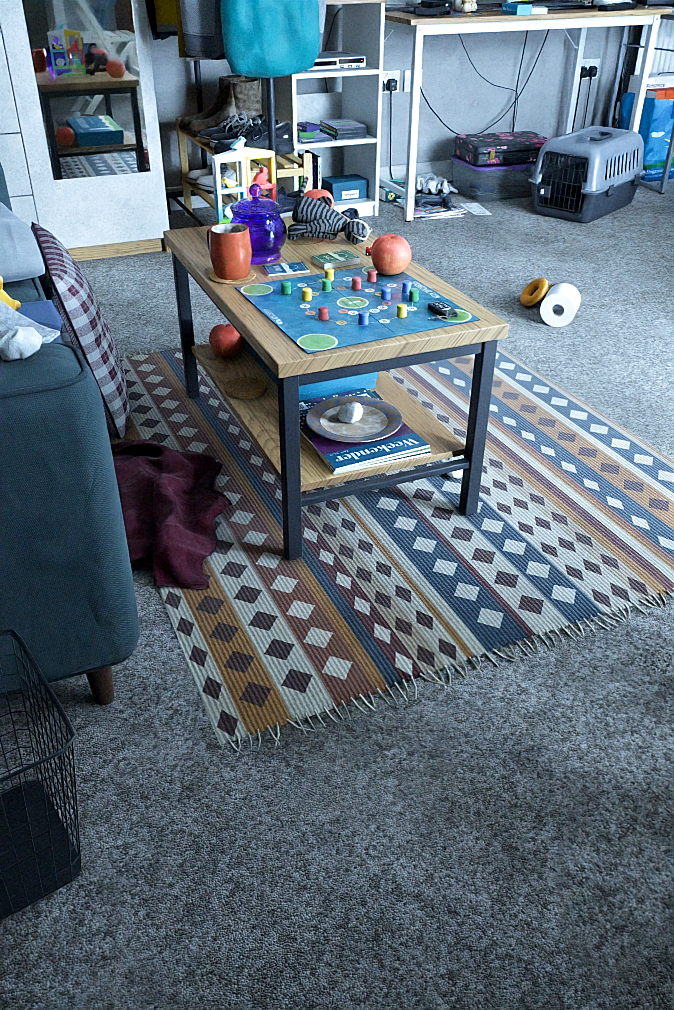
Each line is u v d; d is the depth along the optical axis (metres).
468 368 2.406
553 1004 0.998
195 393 2.235
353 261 1.824
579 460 1.996
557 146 3.502
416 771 1.269
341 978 1.021
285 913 1.087
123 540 1.185
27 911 1.088
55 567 1.136
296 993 1.006
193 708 1.368
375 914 1.086
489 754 1.295
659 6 3.818
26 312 1.546
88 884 1.119
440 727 1.338
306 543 1.725
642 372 2.399
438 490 1.888
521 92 4.037
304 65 2.686
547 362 2.452
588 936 1.064
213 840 1.172
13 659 1.187
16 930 1.068
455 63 3.887
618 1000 1.002
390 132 3.914
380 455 1.687
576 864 1.145
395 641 1.491
